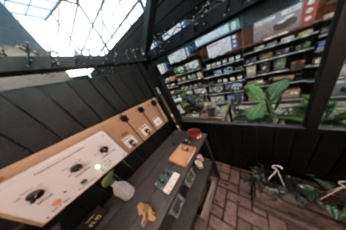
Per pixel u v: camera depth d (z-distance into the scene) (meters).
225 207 0.983
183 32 0.635
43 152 0.412
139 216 0.479
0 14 3.584
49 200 0.382
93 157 0.492
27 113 0.427
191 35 0.623
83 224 0.472
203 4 2.298
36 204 0.359
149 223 0.444
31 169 0.369
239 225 0.853
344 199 0.607
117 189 0.534
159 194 0.546
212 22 0.538
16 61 0.381
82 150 0.461
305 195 0.691
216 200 1.053
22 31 3.922
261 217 0.859
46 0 4.492
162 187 0.564
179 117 1.232
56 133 0.489
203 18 0.546
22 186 0.339
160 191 0.559
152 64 0.916
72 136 0.482
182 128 1.324
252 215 0.884
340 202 0.623
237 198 1.019
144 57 0.848
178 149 0.826
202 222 0.934
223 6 0.483
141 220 0.463
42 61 0.429
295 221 0.712
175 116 1.234
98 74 7.055
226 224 0.879
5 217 0.345
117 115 0.646
